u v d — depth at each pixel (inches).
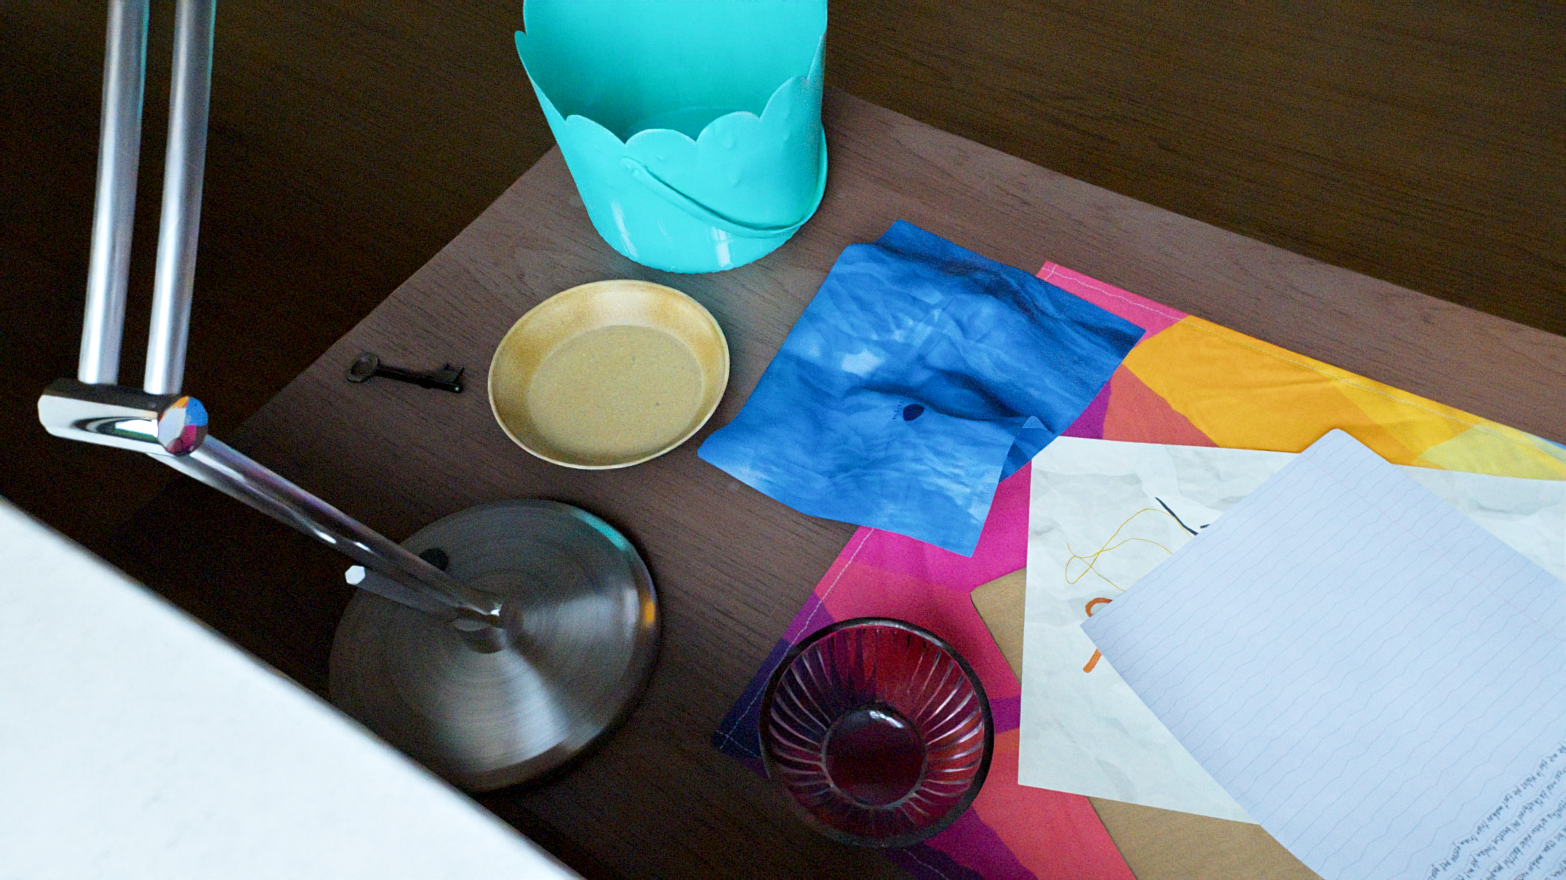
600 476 23.68
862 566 22.13
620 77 28.35
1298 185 68.56
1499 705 19.91
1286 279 25.77
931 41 78.09
